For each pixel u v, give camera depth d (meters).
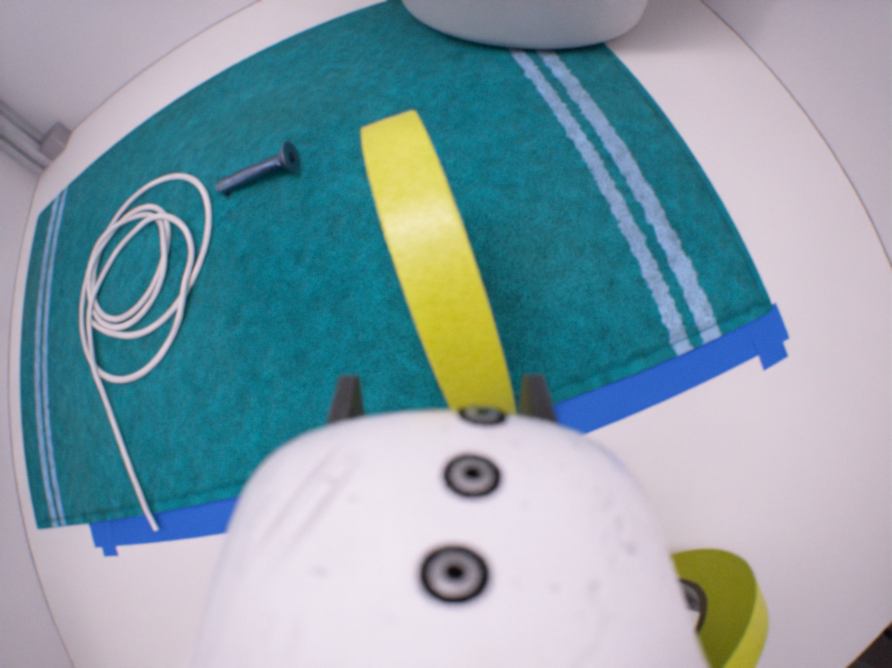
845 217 0.211
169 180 0.286
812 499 0.176
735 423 0.197
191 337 0.246
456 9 0.235
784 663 0.146
